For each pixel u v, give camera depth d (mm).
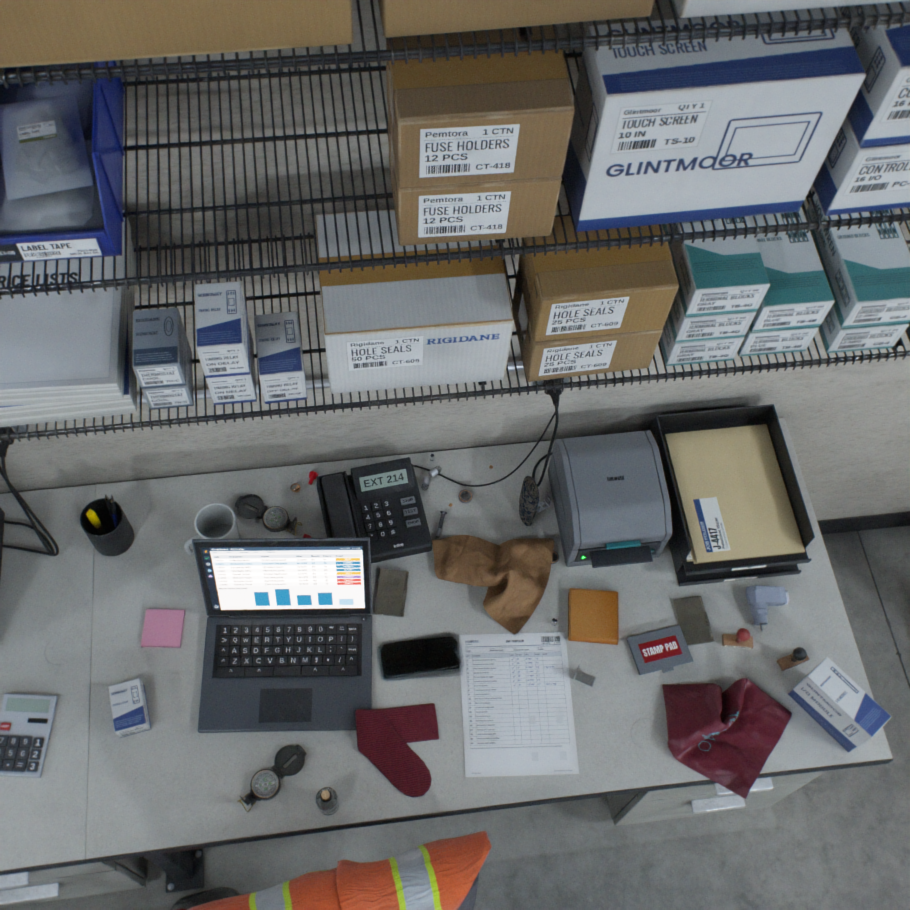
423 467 2369
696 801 2492
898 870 2736
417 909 1710
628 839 2746
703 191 1253
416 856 1745
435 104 1102
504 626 2212
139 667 2152
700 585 2269
